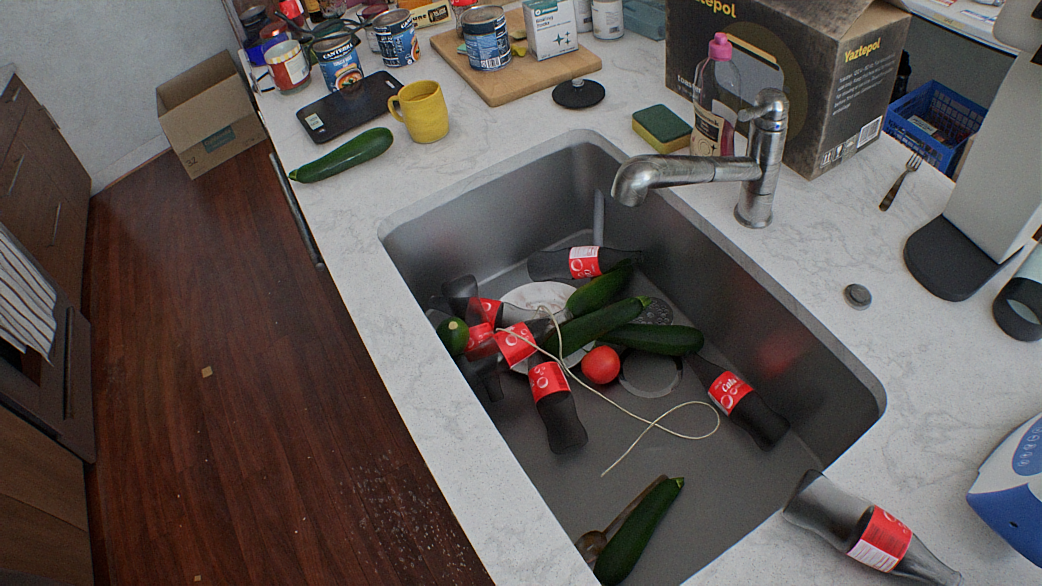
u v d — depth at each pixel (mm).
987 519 450
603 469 872
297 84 1242
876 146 890
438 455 658
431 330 772
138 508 1629
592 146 1035
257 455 1720
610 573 724
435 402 703
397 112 1126
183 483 1678
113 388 1972
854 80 733
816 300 714
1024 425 514
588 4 1189
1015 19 442
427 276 1062
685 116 994
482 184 989
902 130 2148
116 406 1913
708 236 847
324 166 994
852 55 690
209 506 1618
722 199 852
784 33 734
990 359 608
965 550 478
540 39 1098
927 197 800
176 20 2621
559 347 956
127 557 1515
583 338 946
